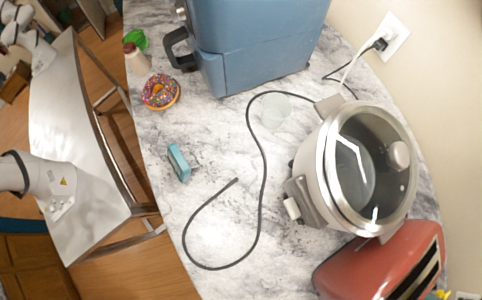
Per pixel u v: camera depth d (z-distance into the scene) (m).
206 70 0.332
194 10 0.221
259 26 0.268
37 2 1.085
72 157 0.442
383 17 0.261
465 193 0.157
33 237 0.741
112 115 1.496
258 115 0.441
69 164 0.419
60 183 0.352
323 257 0.323
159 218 1.197
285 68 0.424
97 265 1.031
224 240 0.349
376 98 0.382
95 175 0.423
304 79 0.476
